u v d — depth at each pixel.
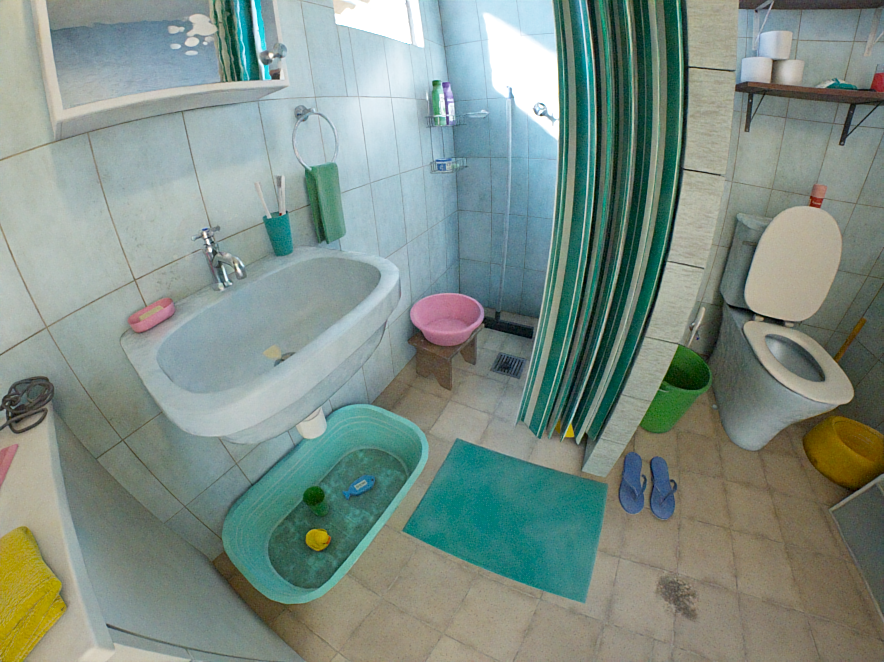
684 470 0.708
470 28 1.222
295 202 0.836
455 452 1.063
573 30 0.448
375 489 0.976
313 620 0.593
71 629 0.111
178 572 0.410
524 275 1.661
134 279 0.535
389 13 1.093
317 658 0.495
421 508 0.888
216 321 0.588
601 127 0.508
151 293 0.568
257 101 0.673
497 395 1.277
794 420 0.472
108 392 0.507
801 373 0.539
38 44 0.256
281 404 0.377
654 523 0.608
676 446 0.799
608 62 0.421
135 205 0.510
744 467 0.597
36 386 0.385
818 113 0.454
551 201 1.400
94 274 0.467
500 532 0.760
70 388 0.441
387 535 0.824
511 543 0.719
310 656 0.499
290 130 0.770
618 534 0.630
